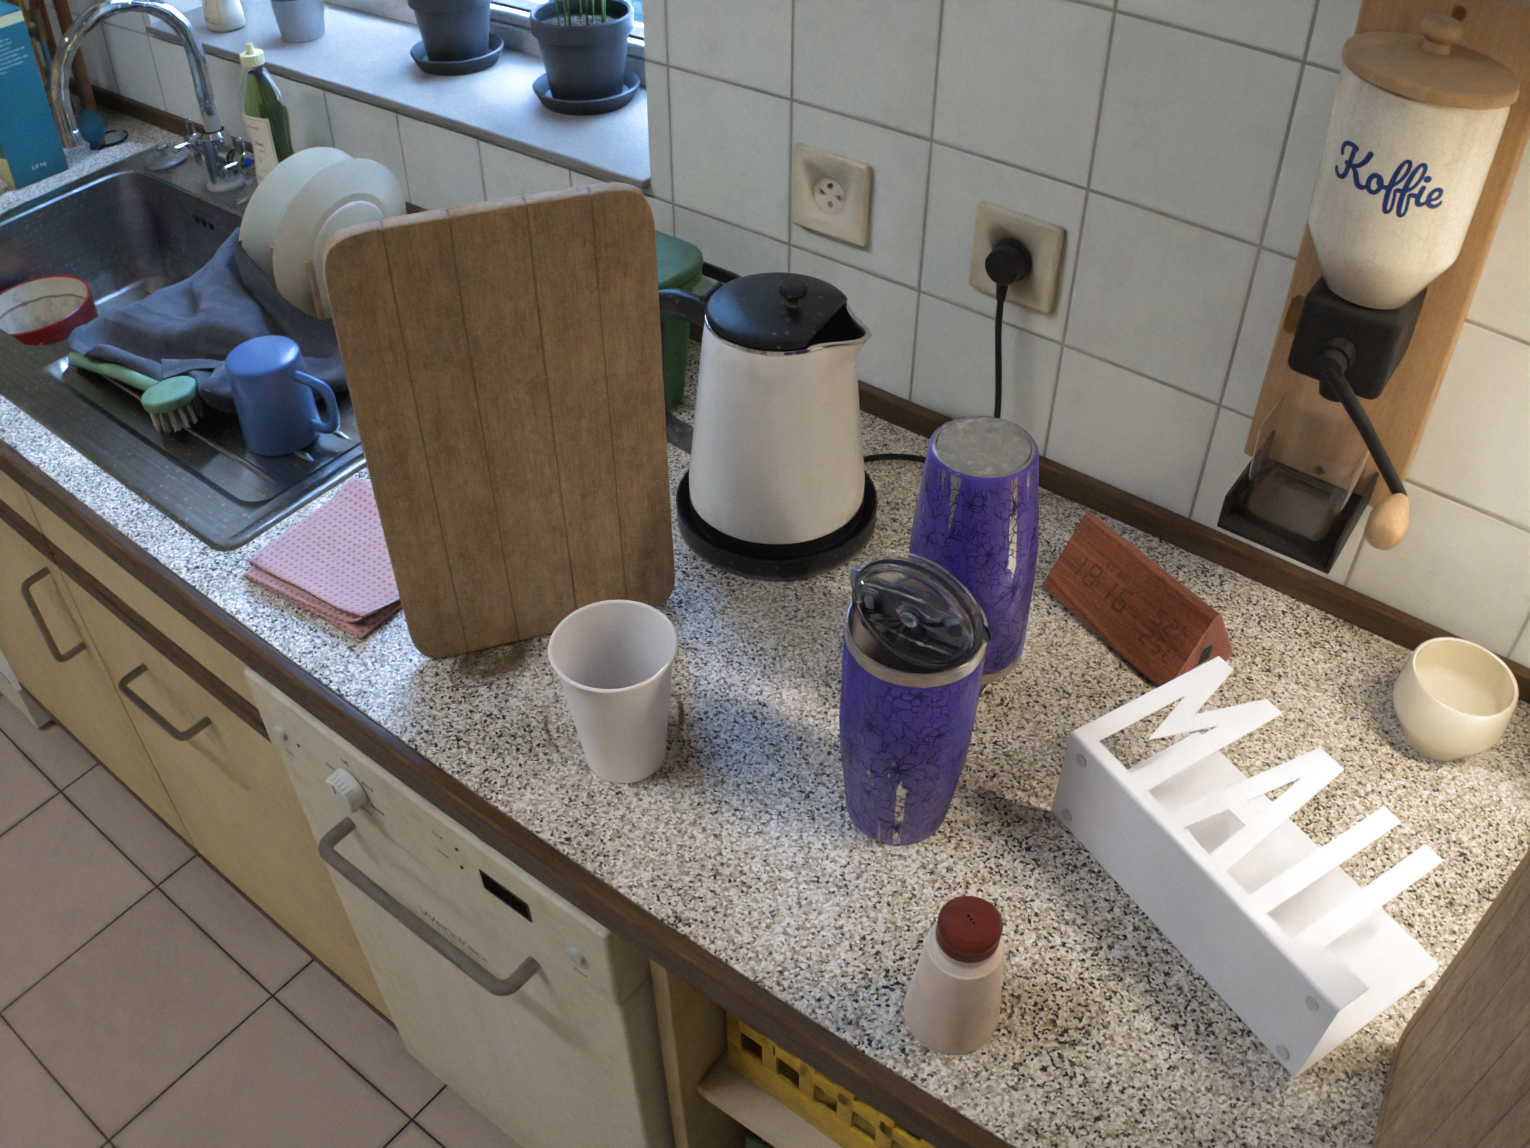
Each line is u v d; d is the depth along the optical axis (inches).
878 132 43.92
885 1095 30.16
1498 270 33.66
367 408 33.75
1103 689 40.08
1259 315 39.06
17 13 62.43
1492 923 25.98
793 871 34.78
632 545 40.18
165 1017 67.43
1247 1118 29.36
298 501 46.02
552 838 35.38
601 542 39.65
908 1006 31.01
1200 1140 28.97
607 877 34.46
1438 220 29.47
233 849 62.88
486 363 34.21
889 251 46.55
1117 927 33.53
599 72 55.77
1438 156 28.32
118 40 71.74
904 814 34.20
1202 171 37.59
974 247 43.78
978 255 43.87
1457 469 37.64
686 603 42.65
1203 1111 29.53
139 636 52.01
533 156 55.23
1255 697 39.90
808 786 37.01
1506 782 37.28
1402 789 37.10
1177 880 31.93
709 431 41.71
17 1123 61.89
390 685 39.53
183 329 51.96
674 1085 43.60
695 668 40.43
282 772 49.09
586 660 36.67
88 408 50.53
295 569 42.71
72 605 57.05
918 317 47.44
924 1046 30.88
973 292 45.31
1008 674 40.51
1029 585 35.41
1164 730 34.21
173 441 49.25
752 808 36.37
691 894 34.13
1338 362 32.37
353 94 59.78
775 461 41.12
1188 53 35.78
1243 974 30.65
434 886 43.71
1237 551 43.77
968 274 45.00
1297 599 43.39
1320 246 31.79
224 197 65.41
